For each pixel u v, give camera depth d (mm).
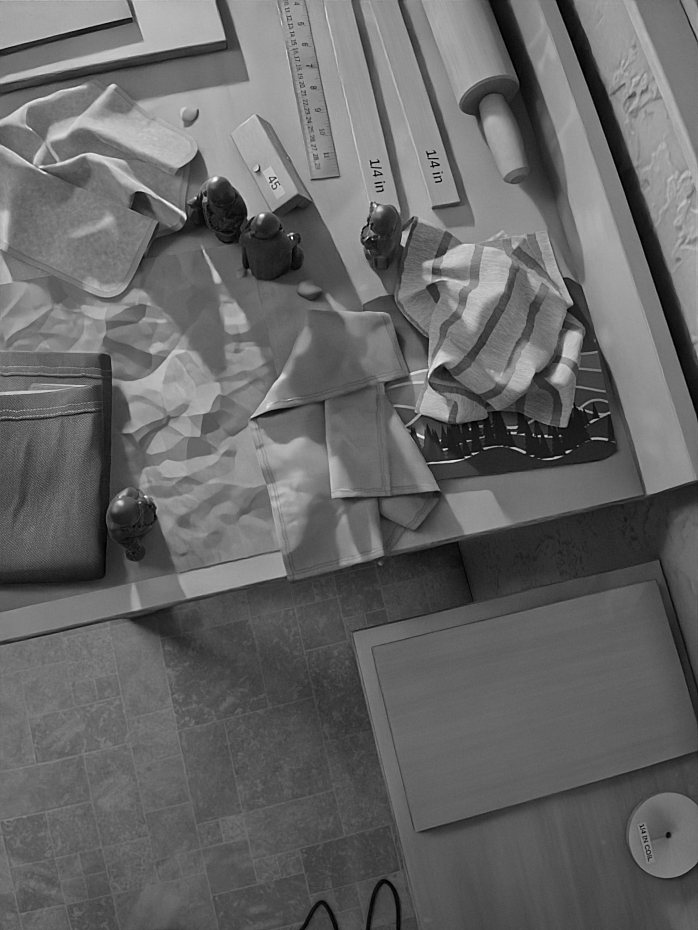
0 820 1400
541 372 703
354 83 750
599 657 741
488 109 720
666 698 739
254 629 1506
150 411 677
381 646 724
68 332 684
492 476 694
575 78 677
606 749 725
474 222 740
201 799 1440
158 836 1420
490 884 704
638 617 752
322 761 1471
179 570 654
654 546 784
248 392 689
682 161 604
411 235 721
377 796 1468
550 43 687
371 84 758
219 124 736
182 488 667
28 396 658
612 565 890
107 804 1423
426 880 700
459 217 740
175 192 716
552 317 709
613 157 703
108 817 1419
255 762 1460
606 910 708
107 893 1393
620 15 635
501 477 695
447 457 691
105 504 653
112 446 669
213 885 1413
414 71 758
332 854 1442
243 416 684
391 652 724
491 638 735
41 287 690
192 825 1429
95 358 668
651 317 639
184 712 1466
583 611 748
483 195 746
